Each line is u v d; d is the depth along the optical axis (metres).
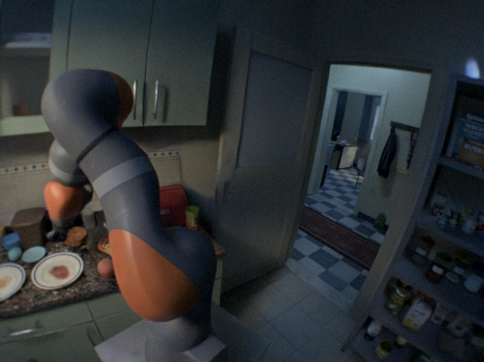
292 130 1.777
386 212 3.385
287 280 2.195
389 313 1.250
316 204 4.081
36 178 0.909
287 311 1.817
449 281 1.044
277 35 1.565
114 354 0.521
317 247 2.807
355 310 1.762
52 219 0.610
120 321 0.887
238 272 1.974
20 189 0.863
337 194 4.711
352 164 7.134
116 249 0.369
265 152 1.675
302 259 2.547
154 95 0.922
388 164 3.145
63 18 0.568
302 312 1.817
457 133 0.988
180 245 0.424
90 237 1.034
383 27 1.295
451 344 0.931
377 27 1.328
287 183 1.940
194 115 1.082
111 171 0.381
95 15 0.637
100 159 0.373
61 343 0.705
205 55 0.995
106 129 0.384
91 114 0.364
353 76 3.484
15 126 0.593
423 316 1.055
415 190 1.328
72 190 0.583
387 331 1.482
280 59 1.440
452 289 0.977
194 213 1.229
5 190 0.808
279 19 1.517
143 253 0.364
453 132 1.097
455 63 1.001
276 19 1.501
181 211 1.298
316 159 4.248
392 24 1.240
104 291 0.775
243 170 1.578
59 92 0.323
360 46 1.465
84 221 1.068
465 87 0.877
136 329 0.625
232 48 1.205
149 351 0.512
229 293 1.943
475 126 0.908
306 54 1.558
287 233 2.225
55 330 0.680
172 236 0.440
